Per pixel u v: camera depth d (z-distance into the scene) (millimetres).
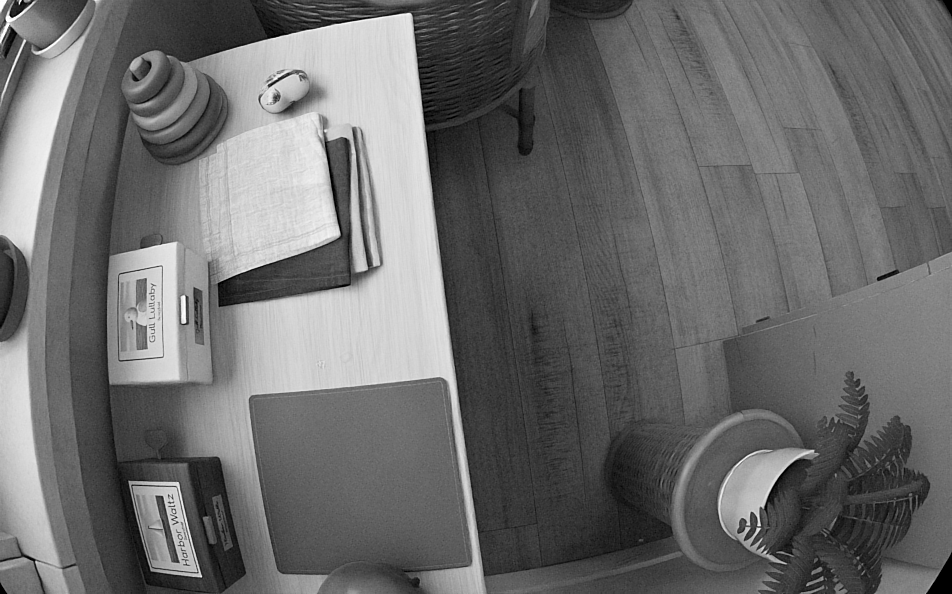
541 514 984
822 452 364
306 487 393
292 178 438
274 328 425
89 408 385
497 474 1004
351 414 408
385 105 474
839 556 319
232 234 428
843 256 1122
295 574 376
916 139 1240
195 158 462
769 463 492
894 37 1374
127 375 348
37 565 216
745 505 483
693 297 1091
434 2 559
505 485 999
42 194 284
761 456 533
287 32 655
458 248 1109
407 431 406
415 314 430
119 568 349
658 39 1257
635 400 1039
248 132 453
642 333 1072
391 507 391
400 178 457
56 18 276
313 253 429
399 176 457
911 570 381
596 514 984
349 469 397
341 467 398
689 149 1176
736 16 1302
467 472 402
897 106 1268
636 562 865
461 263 1101
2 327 237
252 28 982
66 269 360
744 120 1204
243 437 403
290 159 442
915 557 378
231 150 452
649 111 1197
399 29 497
